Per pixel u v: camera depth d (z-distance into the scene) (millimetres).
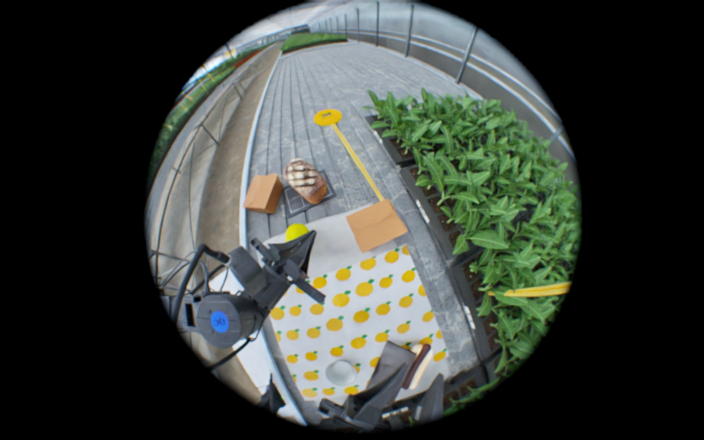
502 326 203
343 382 242
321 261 408
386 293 371
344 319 342
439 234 375
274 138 634
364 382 266
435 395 84
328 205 486
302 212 469
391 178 518
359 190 499
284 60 1612
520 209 330
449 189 373
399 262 405
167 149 730
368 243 362
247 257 132
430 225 393
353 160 563
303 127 656
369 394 104
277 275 184
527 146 390
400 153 494
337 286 377
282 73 1183
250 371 322
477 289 313
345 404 88
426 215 398
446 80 1009
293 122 693
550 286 131
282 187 500
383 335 325
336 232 442
